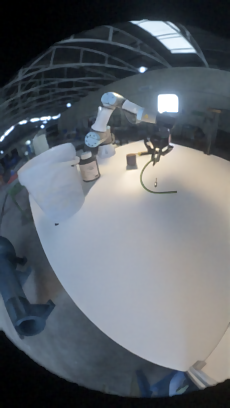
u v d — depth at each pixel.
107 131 0.599
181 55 1.458
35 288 0.693
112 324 0.137
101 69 2.755
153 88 3.958
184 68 2.337
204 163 0.636
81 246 0.258
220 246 0.254
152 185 0.444
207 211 0.343
